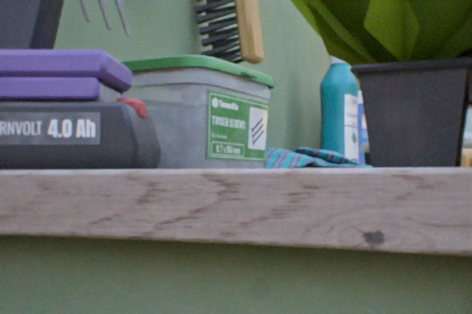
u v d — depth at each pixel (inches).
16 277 16.35
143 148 16.70
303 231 11.56
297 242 11.60
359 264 12.79
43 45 17.71
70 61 16.38
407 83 13.30
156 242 14.73
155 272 14.71
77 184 13.67
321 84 49.00
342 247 11.28
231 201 12.17
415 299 12.33
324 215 11.41
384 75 13.44
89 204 13.52
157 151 18.44
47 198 13.97
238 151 24.79
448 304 12.09
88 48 27.39
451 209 10.54
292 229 11.65
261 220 11.90
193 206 12.50
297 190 11.64
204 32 35.05
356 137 49.97
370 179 11.10
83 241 15.57
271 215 11.82
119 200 13.22
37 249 16.13
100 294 15.30
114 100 17.94
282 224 11.73
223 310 13.97
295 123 51.04
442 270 12.15
